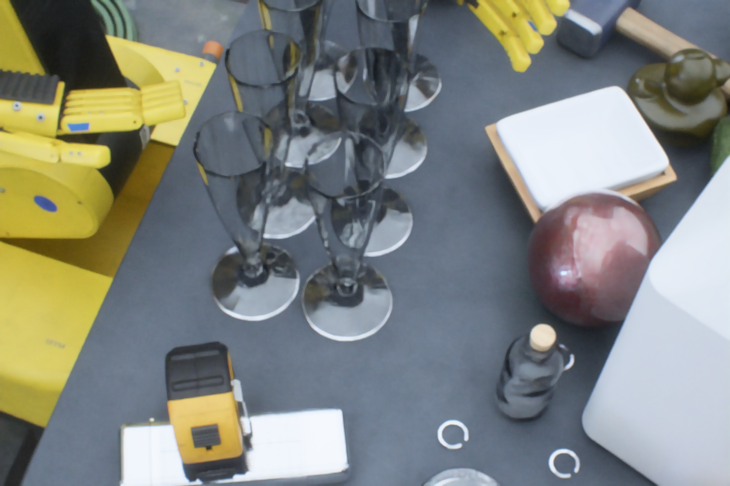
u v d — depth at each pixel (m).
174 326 0.789
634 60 0.934
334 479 0.713
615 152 0.851
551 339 0.673
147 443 0.713
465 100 0.906
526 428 0.749
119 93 0.782
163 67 1.424
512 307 0.801
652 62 0.933
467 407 0.757
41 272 1.252
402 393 0.763
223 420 0.658
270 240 0.830
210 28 1.973
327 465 0.707
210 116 0.894
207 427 0.654
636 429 0.683
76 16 1.056
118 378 0.766
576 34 0.917
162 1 2.011
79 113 0.732
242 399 0.684
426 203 0.850
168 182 0.858
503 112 0.900
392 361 0.776
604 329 0.791
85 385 0.762
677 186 0.861
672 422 0.647
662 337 0.591
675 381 0.613
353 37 0.943
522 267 0.819
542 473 0.731
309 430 0.720
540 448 0.741
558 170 0.841
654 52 0.920
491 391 0.764
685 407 0.625
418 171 0.866
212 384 0.658
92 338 0.782
